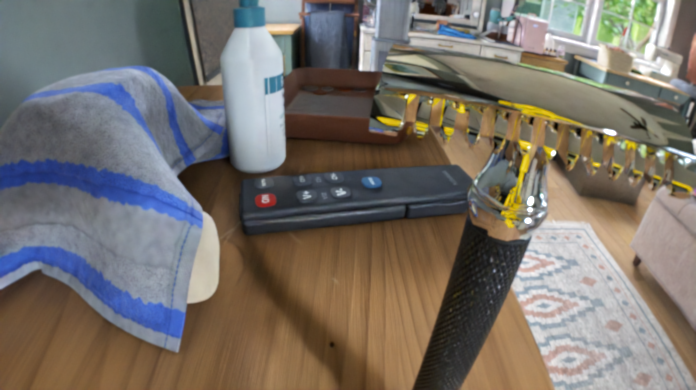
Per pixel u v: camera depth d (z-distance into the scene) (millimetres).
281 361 158
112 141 164
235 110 269
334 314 182
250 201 230
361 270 210
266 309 183
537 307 1309
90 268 178
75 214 175
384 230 243
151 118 212
